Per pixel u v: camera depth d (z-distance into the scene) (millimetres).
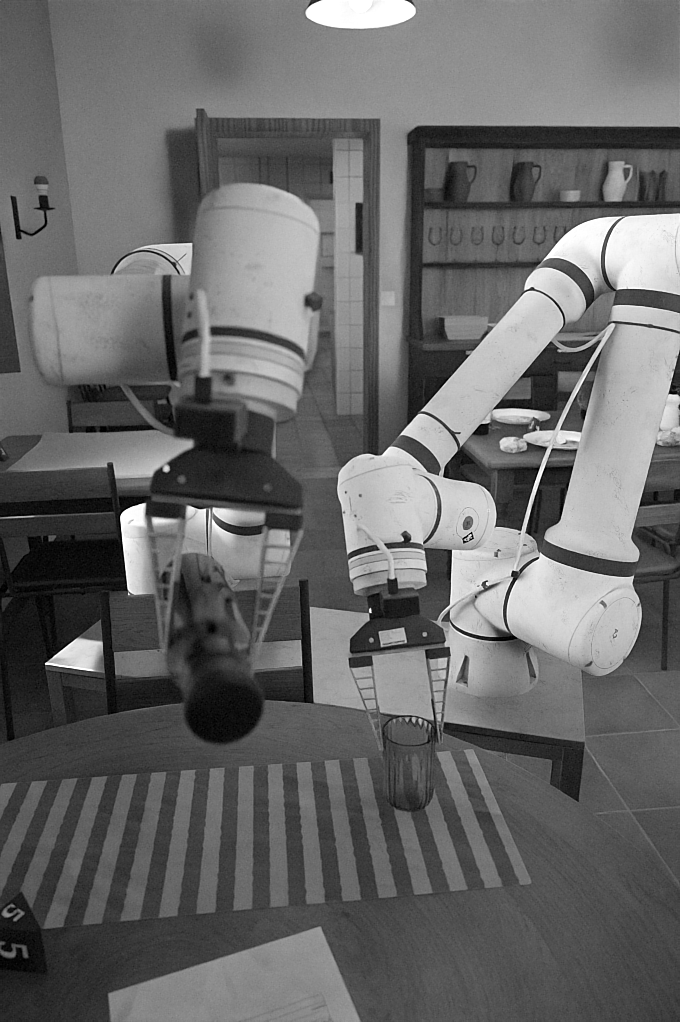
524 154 4549
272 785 989
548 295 1245
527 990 711
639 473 1229
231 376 561
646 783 2119
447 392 1199
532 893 818
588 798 2063
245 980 723
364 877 841
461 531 1044
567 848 880
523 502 4527
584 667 1244
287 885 831
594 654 1239
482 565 1386
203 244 591
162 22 4173
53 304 671
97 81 4229
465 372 1209
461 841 891
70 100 4245
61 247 4158
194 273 595
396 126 4455
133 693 1328
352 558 969
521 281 4782
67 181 4355
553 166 4586
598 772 2166
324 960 743
